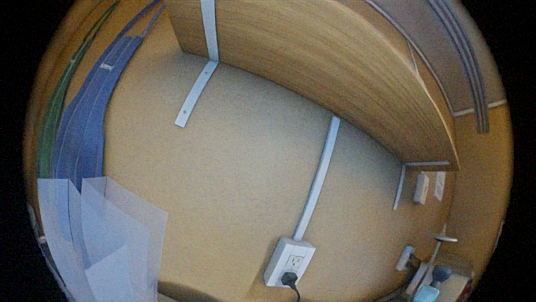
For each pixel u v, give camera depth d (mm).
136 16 225
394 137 310
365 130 357
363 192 363
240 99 310
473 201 361
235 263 285
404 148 327
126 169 246
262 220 304
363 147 370
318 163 337
